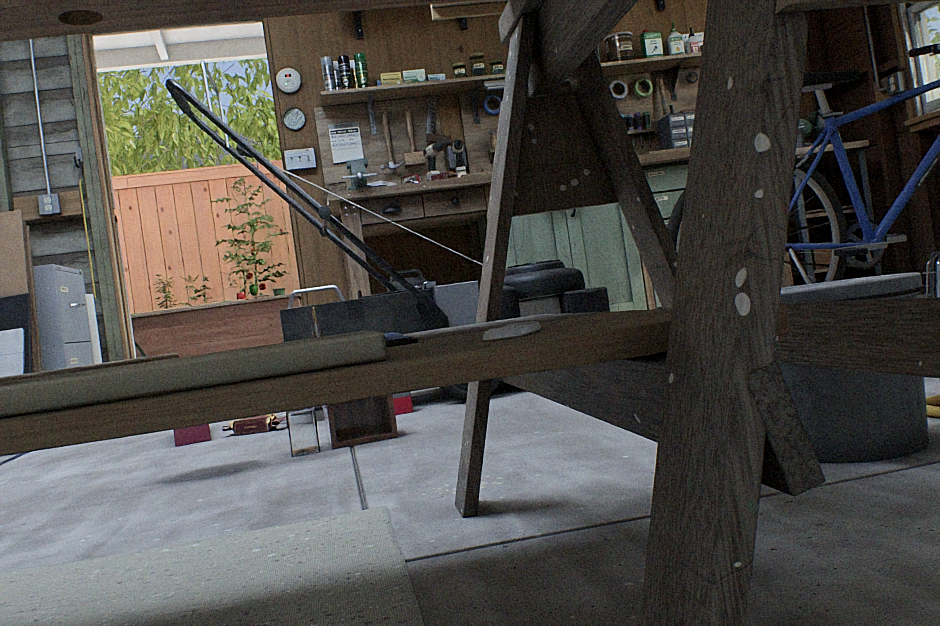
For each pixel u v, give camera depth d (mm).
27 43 4628
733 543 404
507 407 2188
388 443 1866
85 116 4577
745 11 448
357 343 512
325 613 838
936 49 3164
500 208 1149
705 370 439
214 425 2799
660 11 5091
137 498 1638
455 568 923
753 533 405
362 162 4034
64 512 1594
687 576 431
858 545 821
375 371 491
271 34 4737
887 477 1046
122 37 5291
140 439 2697
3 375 3471
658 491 481
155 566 1109
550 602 785
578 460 1401
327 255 4740
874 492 991
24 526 1506
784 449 408
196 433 2384
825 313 837
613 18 951
